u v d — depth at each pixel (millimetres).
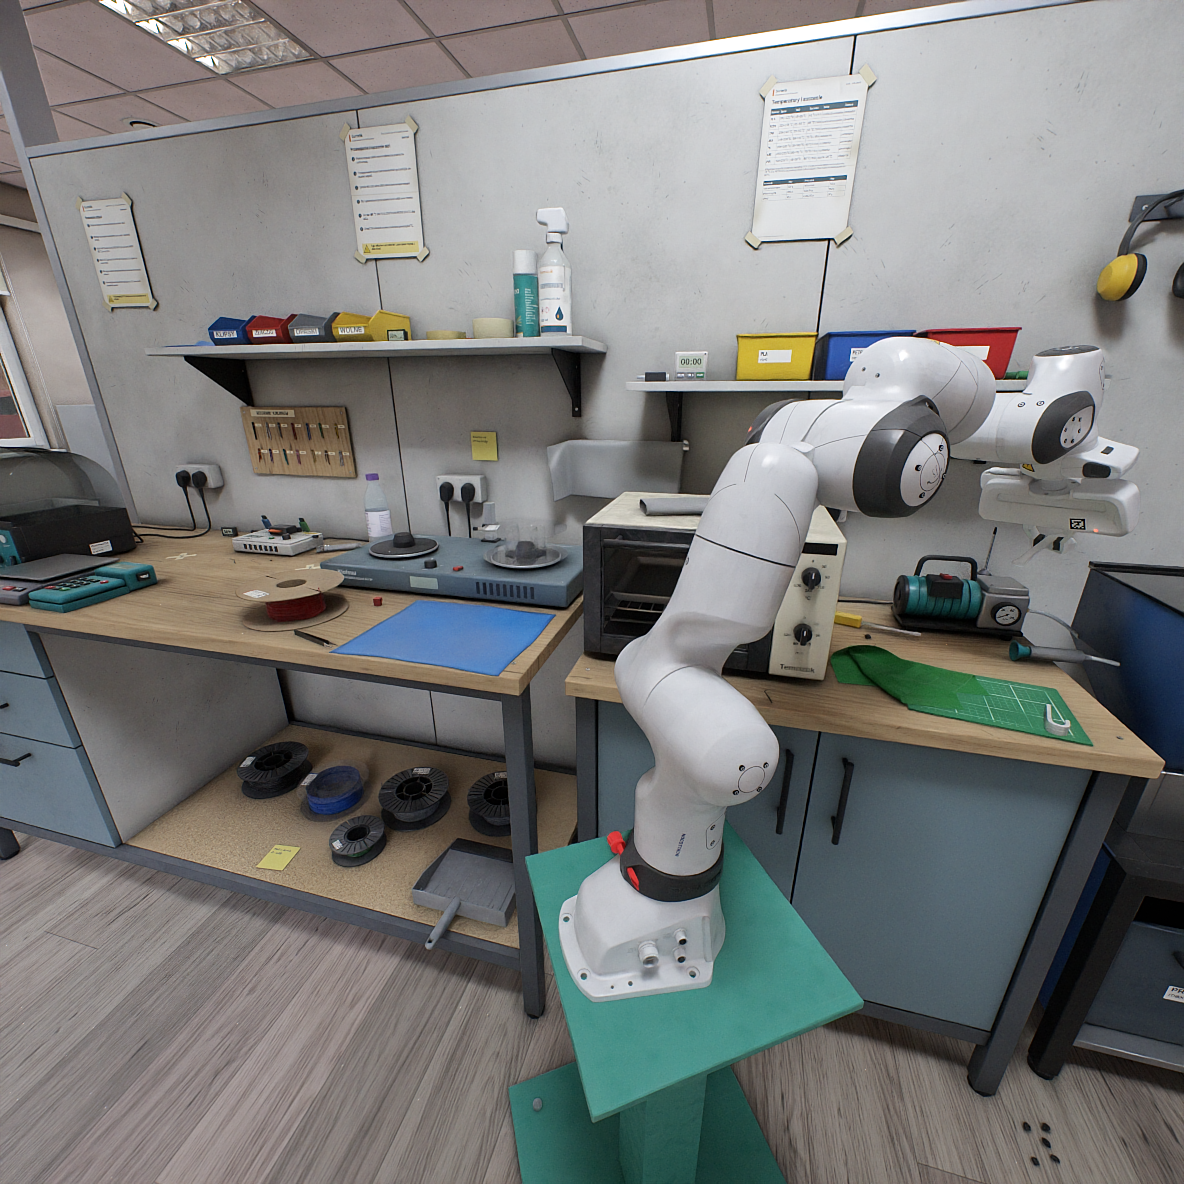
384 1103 1081
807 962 679
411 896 1332
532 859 829
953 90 1013
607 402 1369
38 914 1474
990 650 1088
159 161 1457
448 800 1642
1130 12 924
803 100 1069
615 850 692
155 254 1555
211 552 1580
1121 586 1011
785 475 507
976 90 1005
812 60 1049
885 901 1006
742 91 1092
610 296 1284
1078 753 787
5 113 1523
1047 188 1025
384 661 940
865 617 1249
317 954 1368
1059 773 843
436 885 1358
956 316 1127
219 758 1753
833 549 858
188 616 1126
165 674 1559
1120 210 1010
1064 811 861
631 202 1208
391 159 1301
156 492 1863
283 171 1382
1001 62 984
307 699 2019
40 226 1618
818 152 1090
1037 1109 1072
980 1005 1031
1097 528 815
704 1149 1005
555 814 1592
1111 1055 1159
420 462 1563
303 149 1351
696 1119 838
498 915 1246
